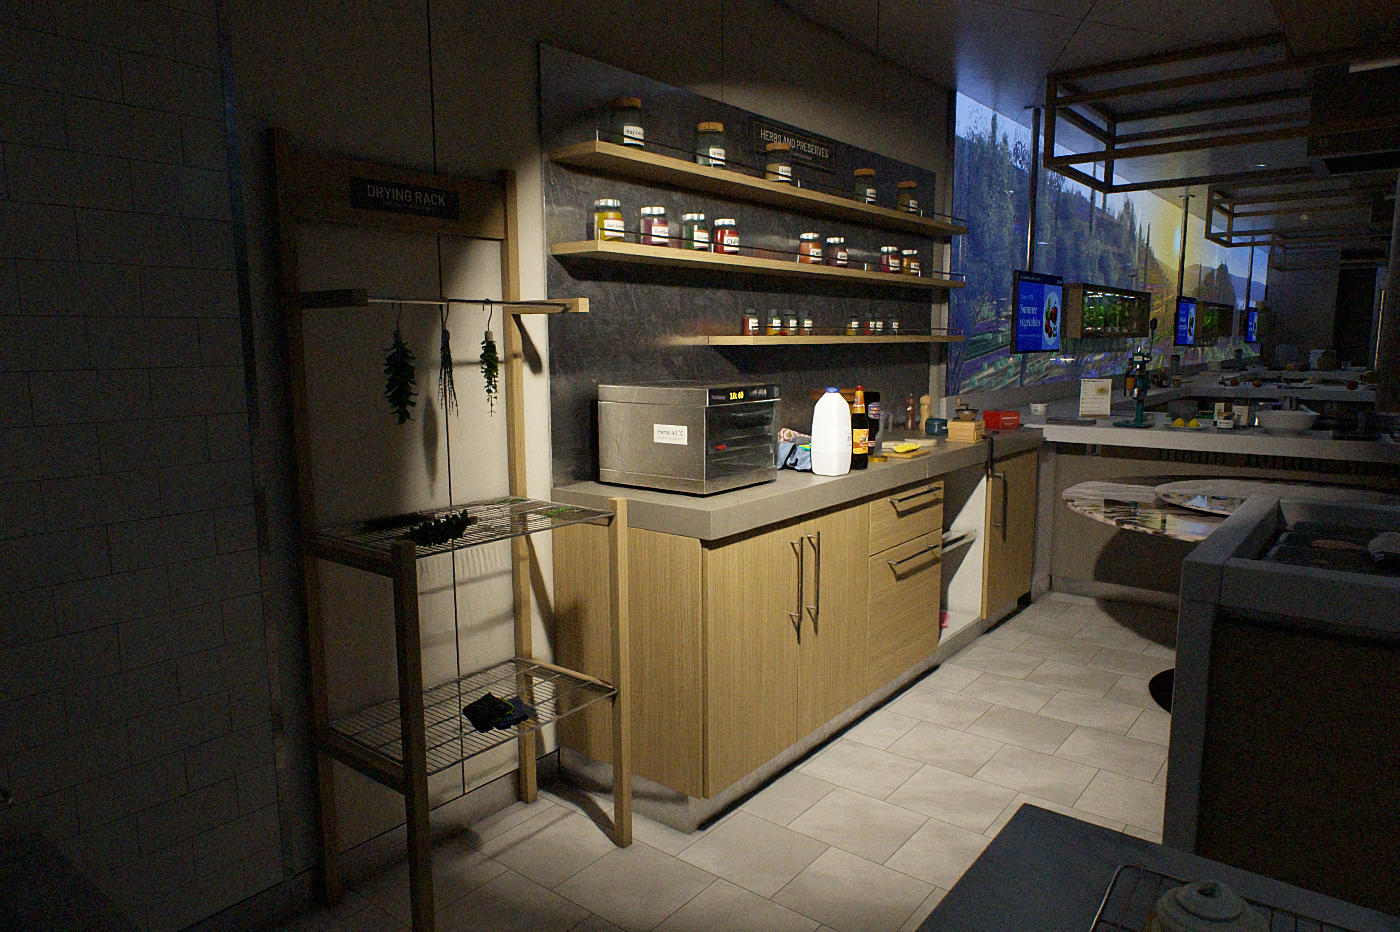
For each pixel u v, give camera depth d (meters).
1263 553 2.243
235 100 1.882
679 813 2.503
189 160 1.824
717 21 3.090
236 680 1.989
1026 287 4.832
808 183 3.602
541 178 2.540
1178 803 1.833
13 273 1.613
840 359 3.920
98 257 1.714
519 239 2.501
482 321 2.426
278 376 2.004
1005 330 5.392
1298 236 11.395
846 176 3.828
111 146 1.715
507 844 2.451
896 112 4.153
